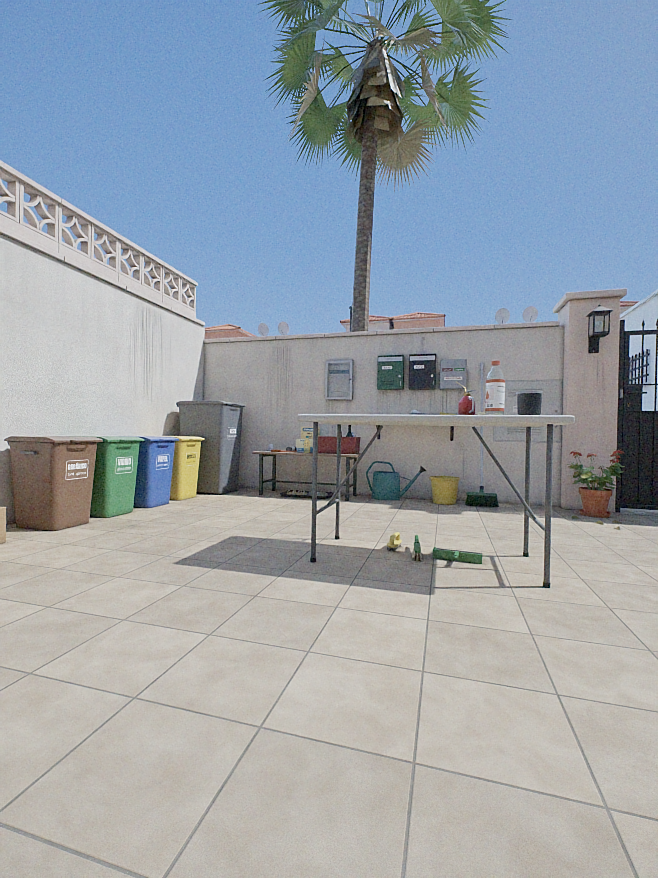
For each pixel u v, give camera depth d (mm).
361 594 1668
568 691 1054
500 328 4034
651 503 3606
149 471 3413
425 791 750
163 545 2330
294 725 913
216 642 1266
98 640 1265
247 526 2840
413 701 1003
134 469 3248
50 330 3035
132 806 709
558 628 1402
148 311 4024
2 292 2703
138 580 1778
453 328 4144
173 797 728
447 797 738
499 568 2031
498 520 3203
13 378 2783
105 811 699
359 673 1116
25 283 2849
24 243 2824
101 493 3010
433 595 1671
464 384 4074
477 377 4106
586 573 1980
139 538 2471
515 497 4012
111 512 3053
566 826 687
